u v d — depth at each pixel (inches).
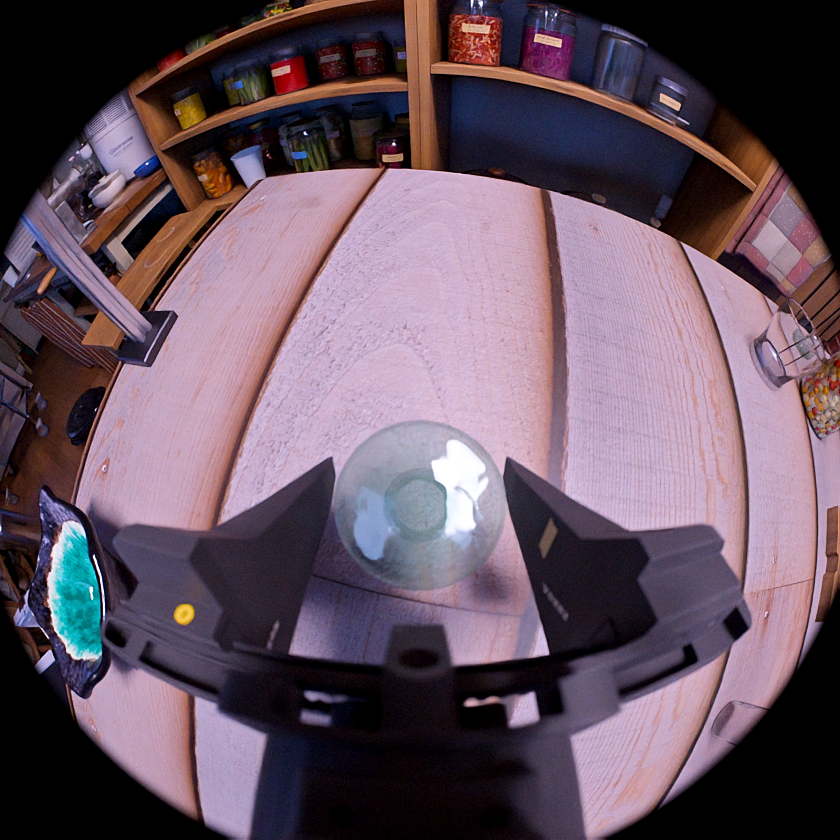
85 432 40.70
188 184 22.11
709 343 8.76
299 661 2.09
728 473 7.00
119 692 4.69
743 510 6.51
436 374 8.31
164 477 7.47
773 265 15.79
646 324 8.95
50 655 11.61
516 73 10.54
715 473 7.04
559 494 3.64
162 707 4.83
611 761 4.19
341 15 8.97
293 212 11.55
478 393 8.10
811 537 5.51
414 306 9.15
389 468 7.48
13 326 42.47
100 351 42.52
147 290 19.16
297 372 8.47
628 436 7.58
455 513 7.08
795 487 6.45
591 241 10.49
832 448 6.73
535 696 2.01
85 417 40.47
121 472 7.53
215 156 20.51
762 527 6.19
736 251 17.89
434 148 19.16
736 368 8.38
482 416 7.88
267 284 9.83
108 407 8.43
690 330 8.94
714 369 8.34
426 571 6.65
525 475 4.19
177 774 3.67
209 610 2.06
